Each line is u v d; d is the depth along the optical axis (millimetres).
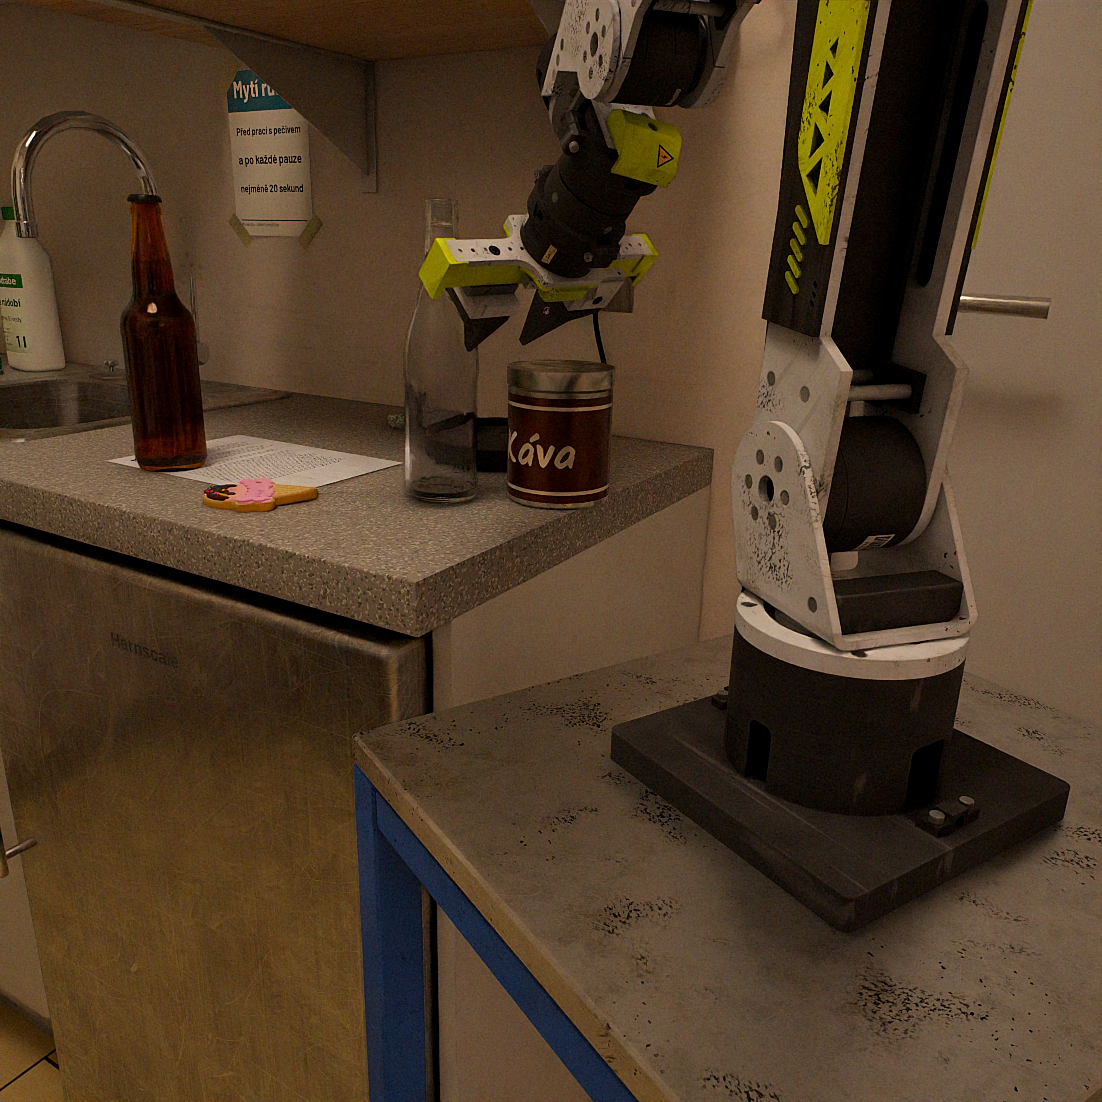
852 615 360
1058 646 973
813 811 376
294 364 1356
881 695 357
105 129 1225
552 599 787
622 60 493
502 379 1177
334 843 736
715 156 970
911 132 364
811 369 359
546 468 782
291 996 824
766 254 969
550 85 580
